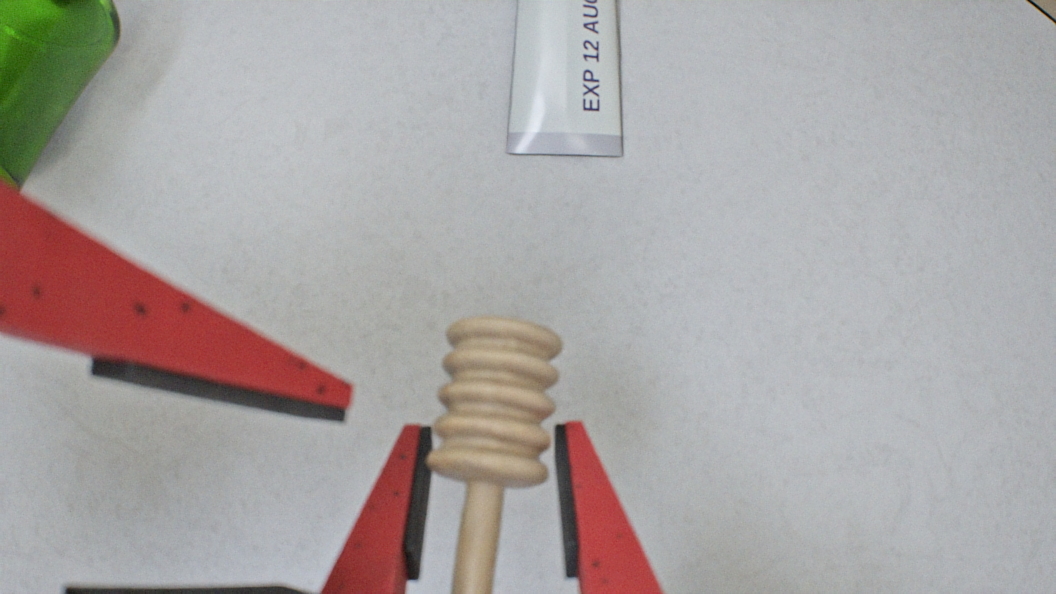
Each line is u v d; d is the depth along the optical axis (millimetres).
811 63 294
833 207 281
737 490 259
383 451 264
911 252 277
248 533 258
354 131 290
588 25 281
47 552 256
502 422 124
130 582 254
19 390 270
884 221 279
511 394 126
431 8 302
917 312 271
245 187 286
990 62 295
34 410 268
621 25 299
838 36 297
